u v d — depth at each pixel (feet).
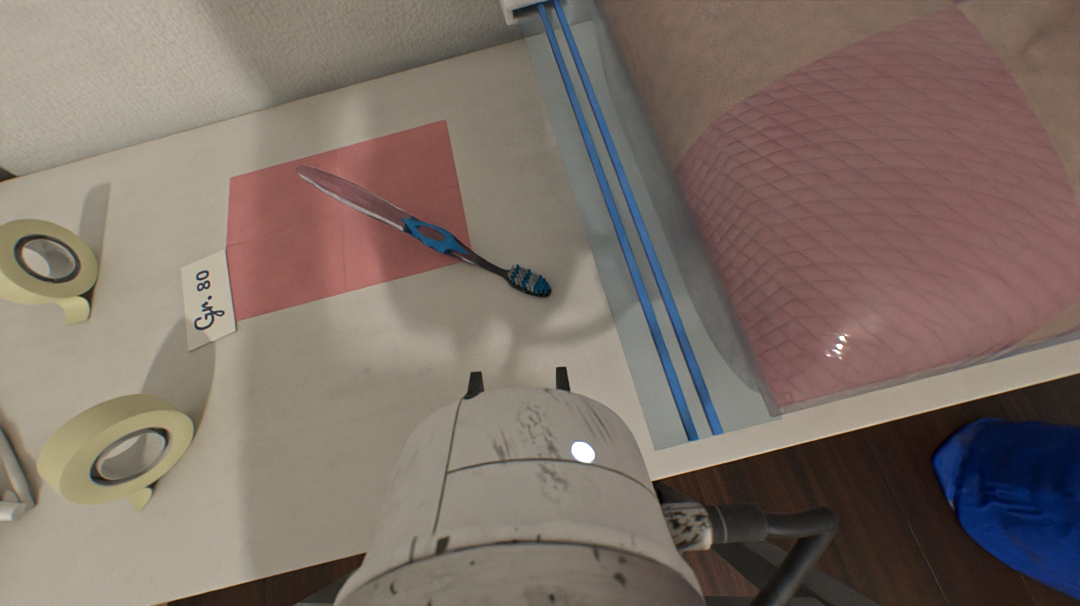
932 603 2.504
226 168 0.998
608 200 0.615
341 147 0.980
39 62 0.885
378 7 0.945
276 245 0.902
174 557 0.701
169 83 0.992
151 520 0.727
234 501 0.723
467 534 0.202
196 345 0.833
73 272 0.894
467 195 0.895
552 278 0.805
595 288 0.789
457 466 0.294
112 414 0.640
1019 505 2.304
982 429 2.705
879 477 2.761
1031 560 2.362
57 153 1.090
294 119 1.031
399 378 0.768
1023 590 2.478
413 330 0.799
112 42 0.883
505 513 0.251
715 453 0.668
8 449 0.791
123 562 0.707
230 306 0.855
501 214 0.869
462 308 0.804
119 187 1.015
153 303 0.885
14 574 0.720
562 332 0.765
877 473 2.771
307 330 0.823
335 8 0.926
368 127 0.994
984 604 2.476
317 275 0.864
